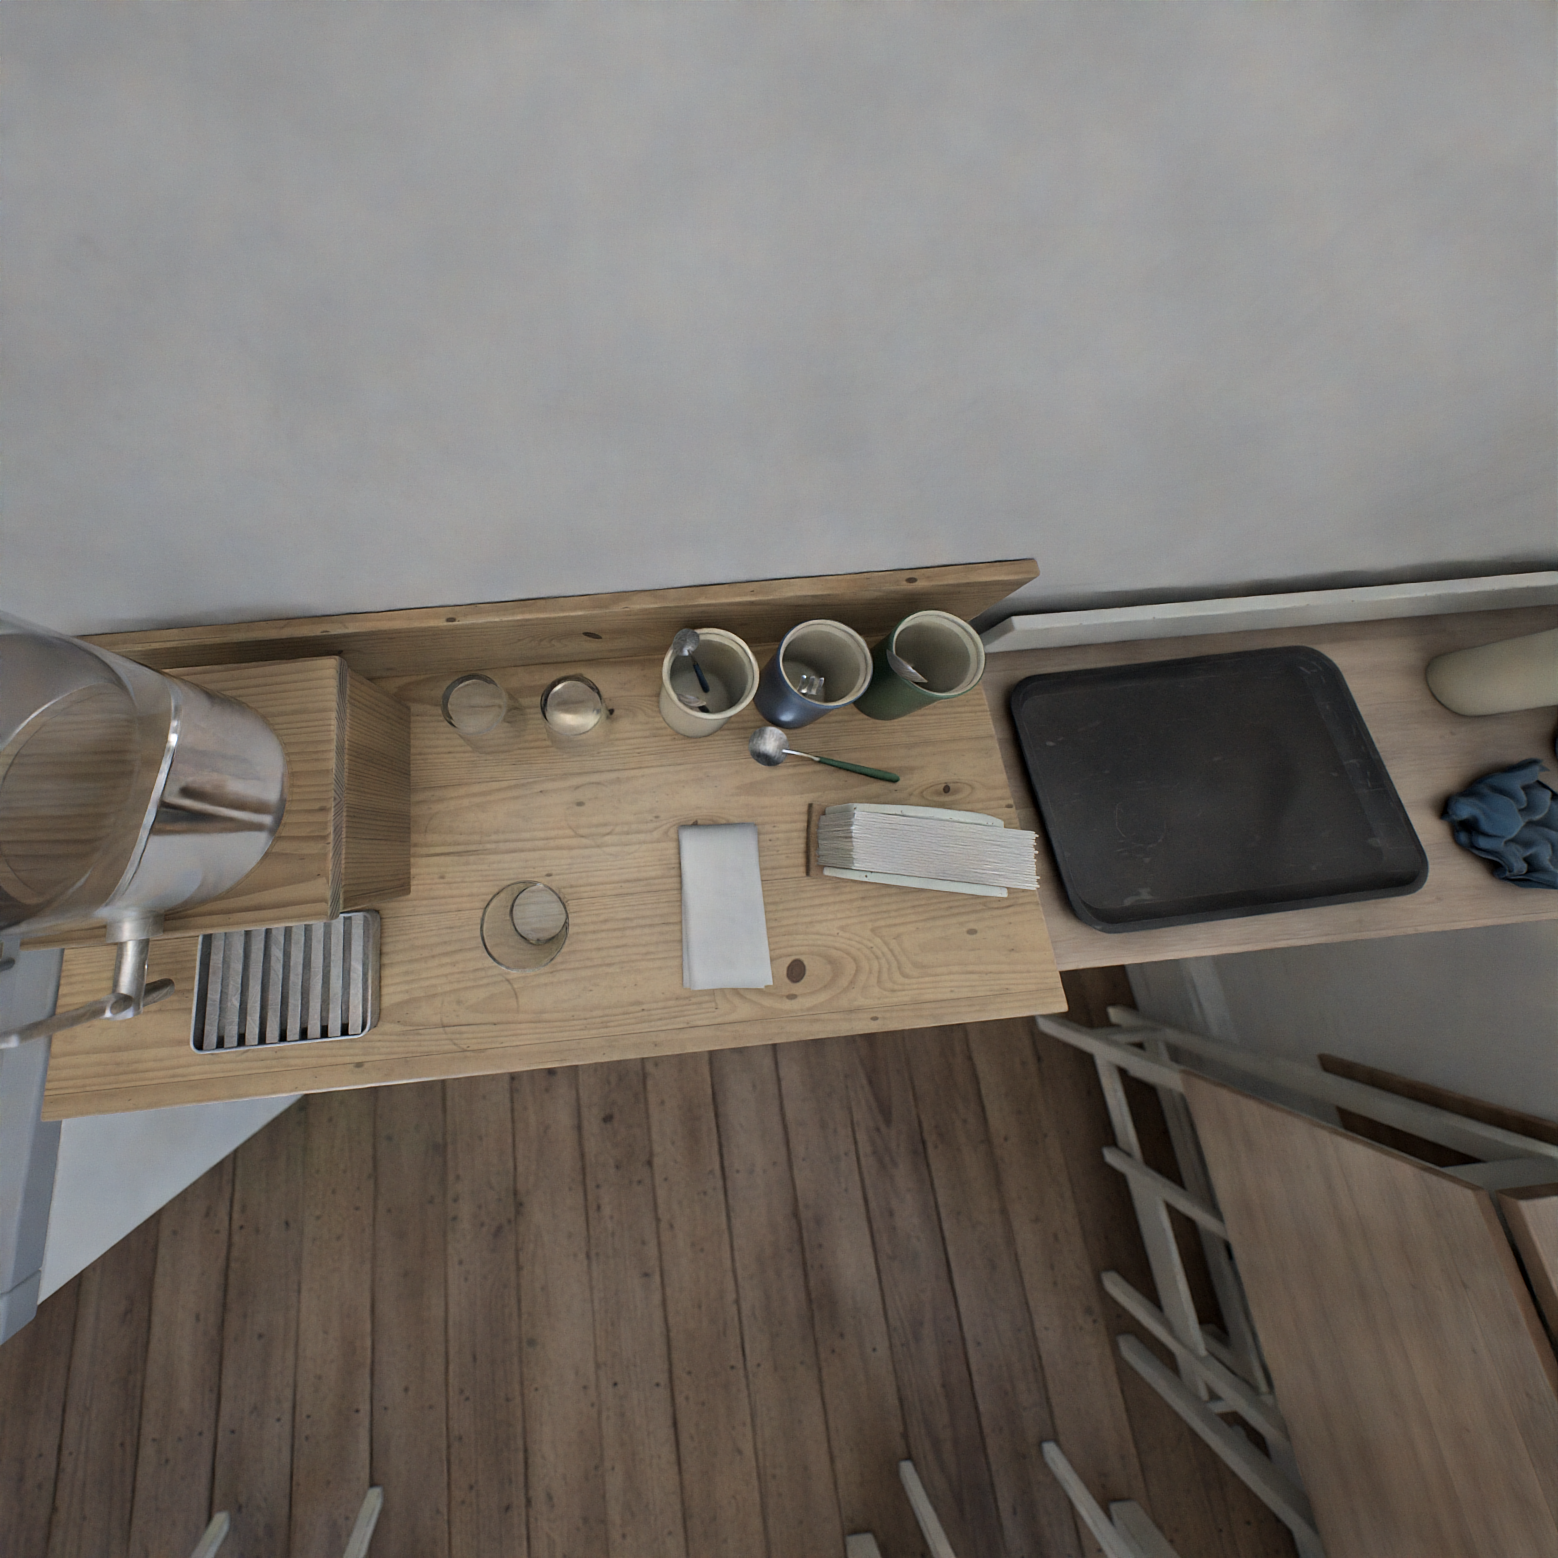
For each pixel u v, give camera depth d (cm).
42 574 36.1
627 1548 107.7
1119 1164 112.0
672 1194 122.1
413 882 51.8
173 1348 114.6
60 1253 51.5
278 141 15.9
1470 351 28.4
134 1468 109.9
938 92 16.2
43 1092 51.3
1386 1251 69.9
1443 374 29.9
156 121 15.2
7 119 14.9
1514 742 60.3
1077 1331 116.8
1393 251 22.5
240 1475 109.7
